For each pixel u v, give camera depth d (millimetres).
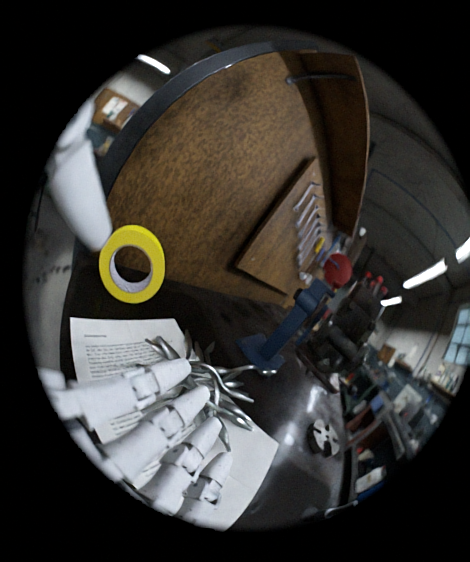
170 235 301
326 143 441
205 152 238
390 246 2204
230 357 292
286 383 331
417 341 1399
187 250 359
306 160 442
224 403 169
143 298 209
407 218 1285
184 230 321
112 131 773
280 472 93
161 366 55
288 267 784
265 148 318
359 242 1174
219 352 282
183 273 390
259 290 787
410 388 866
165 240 298
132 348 144
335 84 140
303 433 190
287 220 524
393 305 3341
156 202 235
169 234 298
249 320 533
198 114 168
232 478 69
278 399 259
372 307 241
